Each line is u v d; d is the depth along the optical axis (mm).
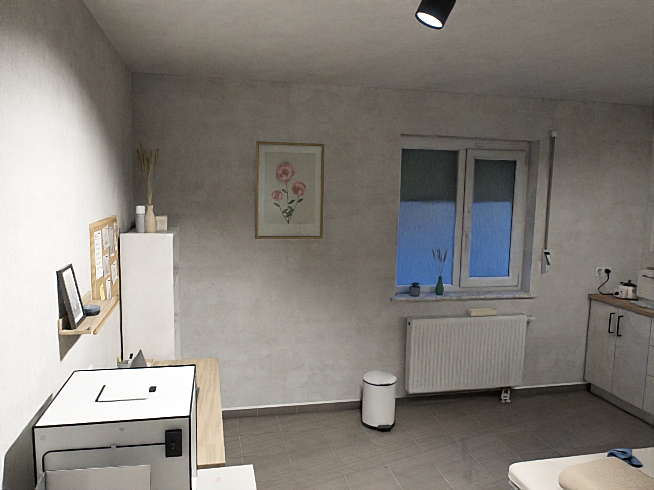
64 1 1859
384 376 3862
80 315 1878
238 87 3701
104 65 2601
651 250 4521
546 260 4349
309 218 3922
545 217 4369
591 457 2122
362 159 3963
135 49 2923
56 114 1756
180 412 1410
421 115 4022
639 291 4187
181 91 3621
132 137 3589
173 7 2203
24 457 1420
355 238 4029
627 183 4505
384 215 4057
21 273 1413
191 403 1462
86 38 2206
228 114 3709
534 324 4476
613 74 3292
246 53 2969
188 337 3844
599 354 4446
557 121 4283
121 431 1350
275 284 3937
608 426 3971
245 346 3946
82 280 2112
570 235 4444
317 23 2387
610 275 4584
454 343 4183
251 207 3826
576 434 3832
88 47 2244
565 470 1864
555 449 3609
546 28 2382
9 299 1325
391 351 4214
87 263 2204
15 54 1376
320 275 4005
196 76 3630
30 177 1491
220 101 3686
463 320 4170
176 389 1565
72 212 1962
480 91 3991
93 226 2250
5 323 1297
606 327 4366
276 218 3868
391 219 4074
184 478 1400
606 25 2315
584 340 4609
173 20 2382
